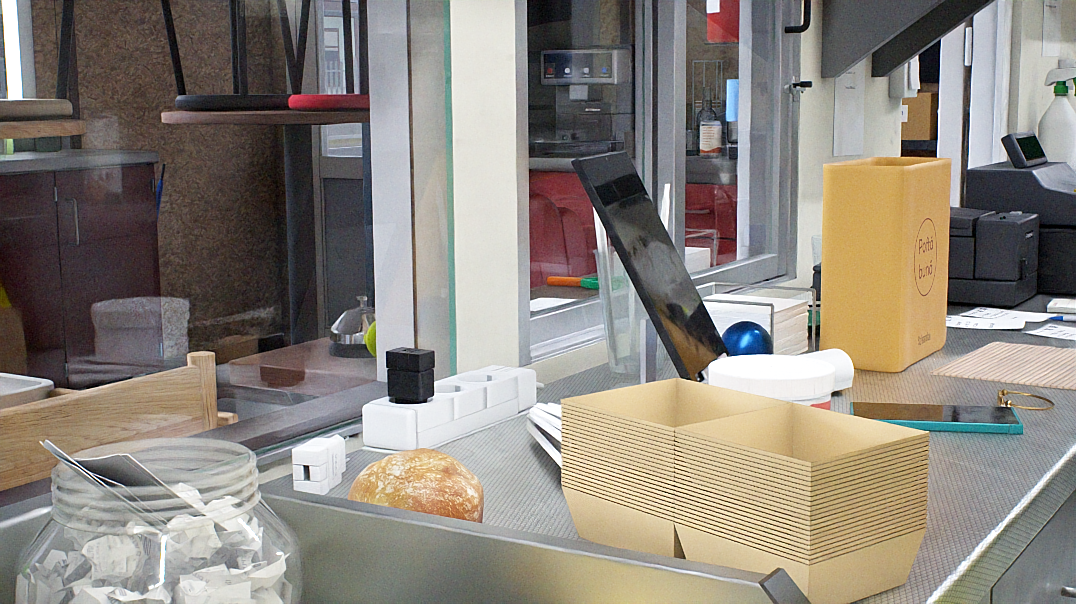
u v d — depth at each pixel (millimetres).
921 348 1672
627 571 825
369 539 923
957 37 3496
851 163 1700
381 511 923
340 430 1338
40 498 959
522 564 863
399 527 908
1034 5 3563
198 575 852
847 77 2449
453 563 890
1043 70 3696
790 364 1248
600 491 1004
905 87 2631
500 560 871
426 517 909
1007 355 1692
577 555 842
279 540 964
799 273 2325
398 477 1014
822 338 1649
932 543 1021
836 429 978
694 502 931
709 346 1470
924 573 960
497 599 876
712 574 799
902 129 4394
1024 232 2061
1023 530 1110
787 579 800
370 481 1022
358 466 1242
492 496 1148
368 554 925
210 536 854
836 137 2422
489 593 879
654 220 1501
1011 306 2046
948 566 973
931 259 1687
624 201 1439
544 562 855
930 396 1493
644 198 1505
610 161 1459
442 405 1304
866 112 2548
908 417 1361
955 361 1660
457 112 1471
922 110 4356
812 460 990
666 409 1088
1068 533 1398
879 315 1609
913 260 1627
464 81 1478
